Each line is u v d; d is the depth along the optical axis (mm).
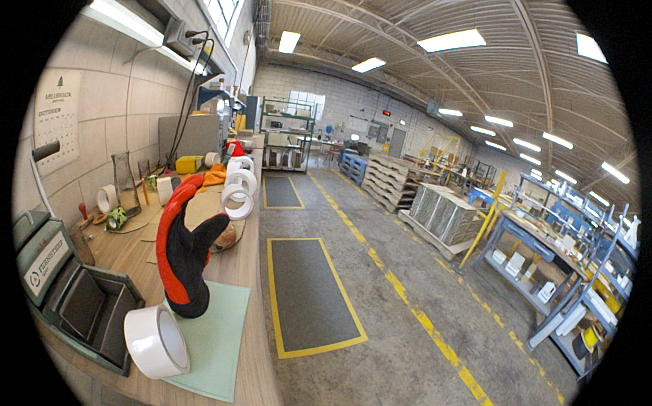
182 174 704
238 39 1865
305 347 847
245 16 1634
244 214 476
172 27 235
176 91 821
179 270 161
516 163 8682
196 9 493
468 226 1998
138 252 246
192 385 99
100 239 202
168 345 126
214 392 104
